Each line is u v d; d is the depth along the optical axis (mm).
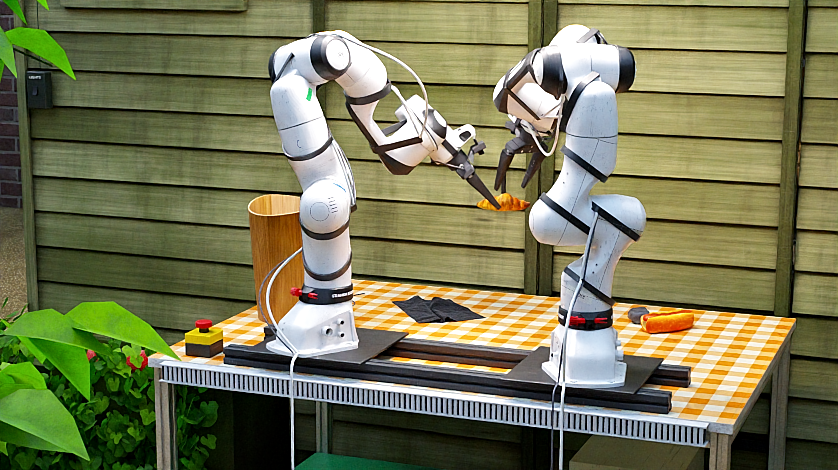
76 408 4517
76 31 4843
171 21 4710
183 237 4837
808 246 4102
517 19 4288
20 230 7288
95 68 4840
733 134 4110
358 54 3564
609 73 3241
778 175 4086
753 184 4126
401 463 4442
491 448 4560
